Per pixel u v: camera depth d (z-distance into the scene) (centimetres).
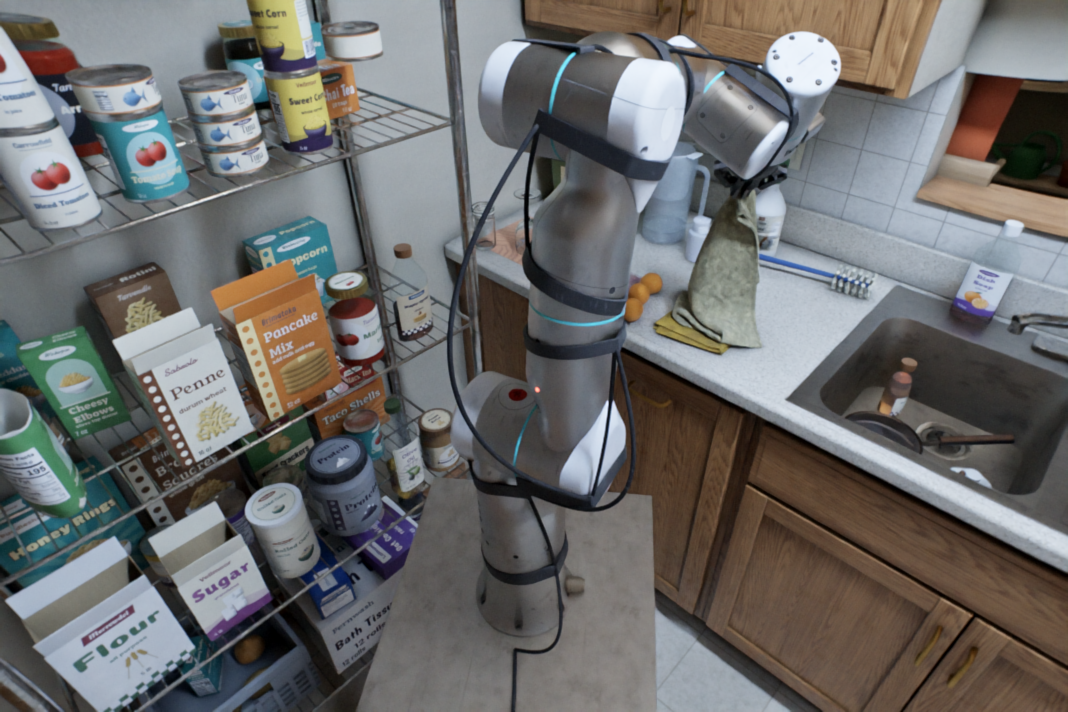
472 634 99.0
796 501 126.8
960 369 137.7
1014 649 108.7
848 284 146.7
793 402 119.2
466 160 111.6
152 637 110.8
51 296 108.8
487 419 77.6
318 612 146.5
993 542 102.5
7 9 92.3
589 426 72.1
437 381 191.6
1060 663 105.6
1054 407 126.9
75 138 92.0
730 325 132.8
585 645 97.6
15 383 104.2
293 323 104.7
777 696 166.2
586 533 113.6
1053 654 104.6
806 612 141.0
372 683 93.2
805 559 133.8
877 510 114.5
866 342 135.1
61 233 106.0
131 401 126.5
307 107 91.3
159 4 102.7
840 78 113.2
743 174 89.6
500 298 168.5
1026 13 118.6
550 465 74.1
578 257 60.7
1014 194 139.1
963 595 110.2
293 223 130.8
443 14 97.2
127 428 128.2
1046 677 107.4
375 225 151.4
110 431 125.9
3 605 126.3
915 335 141.3
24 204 74.0
